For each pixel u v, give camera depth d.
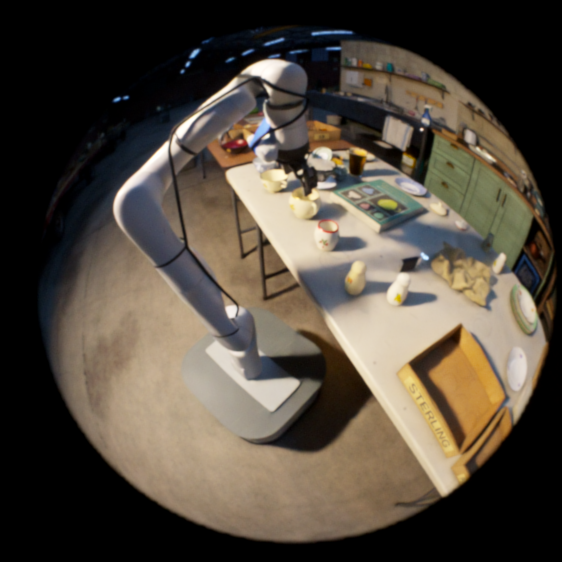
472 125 1.499
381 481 0.766
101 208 2.333
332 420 1.015
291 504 0.702
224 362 0.880
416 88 1.869
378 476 0.790
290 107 0.324
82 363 1.029
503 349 0.434
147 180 0.313
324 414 1.036
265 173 0.820
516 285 0.536
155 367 1.133
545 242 1.089
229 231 1.862
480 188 1.519
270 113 0.345
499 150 1.305
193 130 0.290
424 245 0.676
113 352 1.146
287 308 1.423
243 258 1.673
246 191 0.836
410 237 0.695
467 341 0.427
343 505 0.684
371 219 0.697
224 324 0.551
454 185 1.800
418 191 0.899
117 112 10.542
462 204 1.806
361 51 2.019
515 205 1.174
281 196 0.812
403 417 0.368
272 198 0.803
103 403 0.899
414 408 0.377
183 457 0.823
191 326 1.321
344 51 2.299
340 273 0.591
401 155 2.780
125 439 0.789
